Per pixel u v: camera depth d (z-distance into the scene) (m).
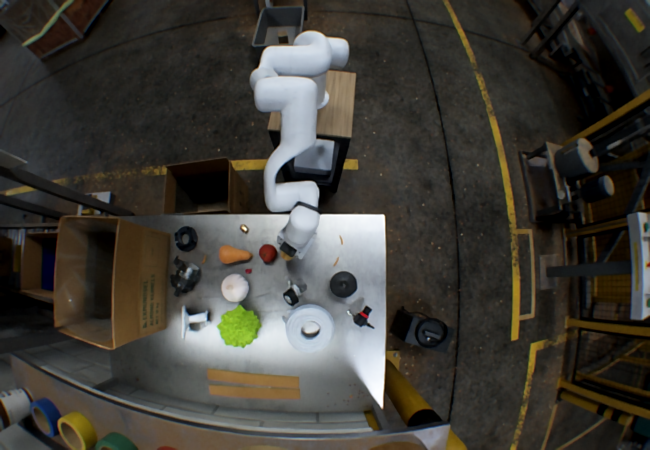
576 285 1.695
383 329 0.909
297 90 0.507
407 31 2.087
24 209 1.251
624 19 0.641
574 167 1.327
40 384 0.375
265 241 0.959
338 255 0.951
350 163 1.848
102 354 1.177
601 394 1.018
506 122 1.931
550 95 2.018
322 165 1.583
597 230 1.372
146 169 1.851
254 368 0.886
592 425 1.409
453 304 1.693
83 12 1.908
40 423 0.319
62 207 1.809
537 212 1.736
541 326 1.648
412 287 1.714
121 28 2.184
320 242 0.958
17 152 1.935
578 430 1.421
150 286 0.816
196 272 0.894
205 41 2.067
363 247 0.956
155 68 2.026
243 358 0.891
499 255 1.745
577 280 1.702
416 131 1.896
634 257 0.810
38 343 0.790
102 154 1.883
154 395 0.873
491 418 1.533
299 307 0.891
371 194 1.814
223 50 2.038
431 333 1.353
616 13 0.692
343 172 1.838
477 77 2.007
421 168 1.847
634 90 0.871
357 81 1.967
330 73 1.076
